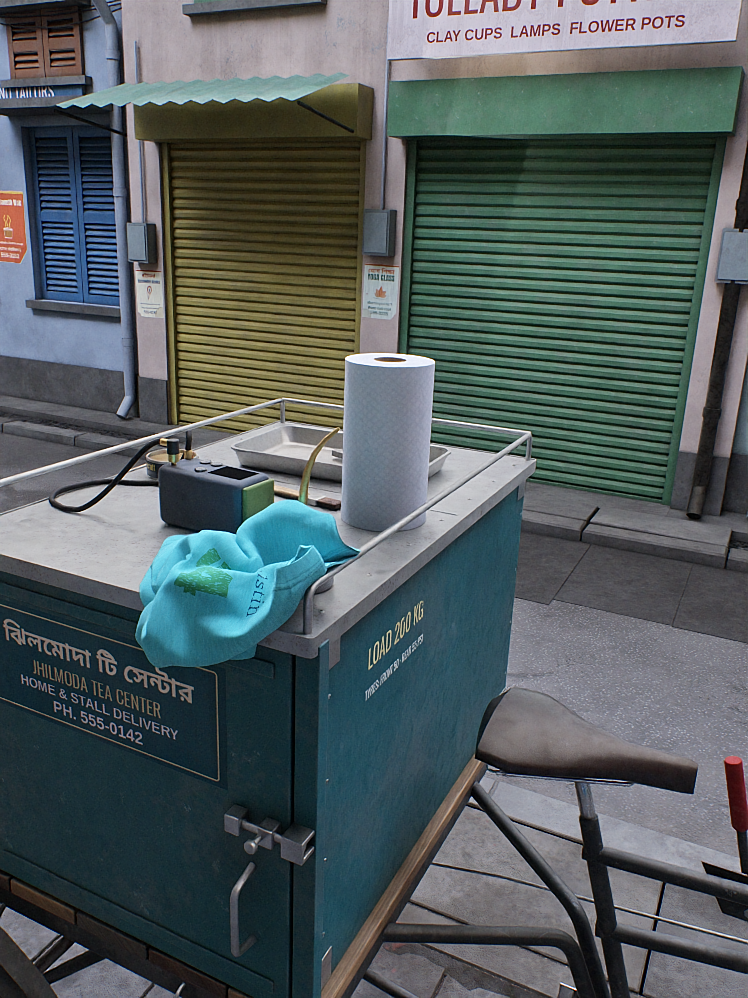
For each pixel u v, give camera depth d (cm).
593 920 220.3
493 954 208.8
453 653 134.1
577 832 252.0
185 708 96.9
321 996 106.2
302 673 88.0
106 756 105.8
